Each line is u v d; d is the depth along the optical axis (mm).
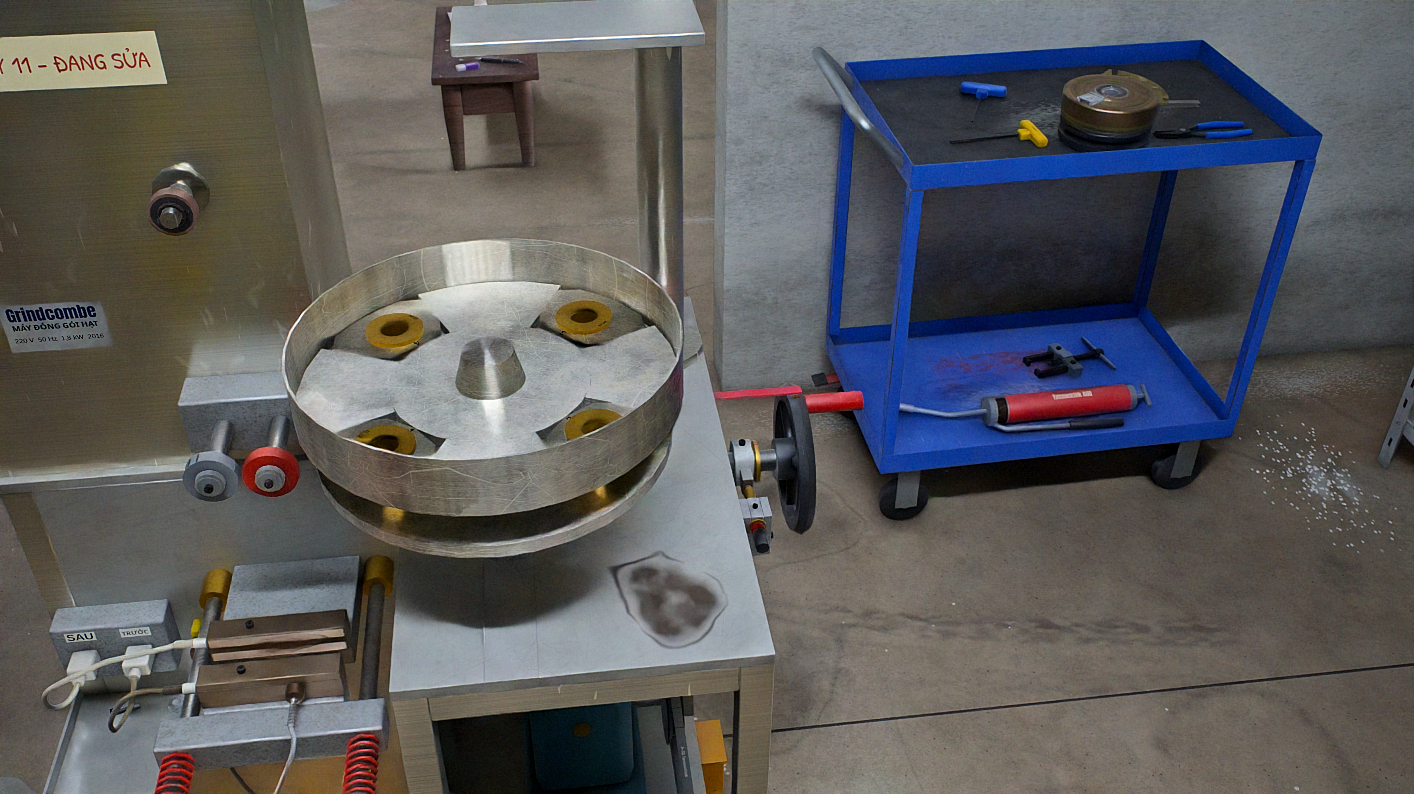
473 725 1970
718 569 1208
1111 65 2583
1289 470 2790
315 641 1290
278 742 1219
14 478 1308
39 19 1057
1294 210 2325
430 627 1148
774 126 2624
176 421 1297
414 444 1057
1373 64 2721
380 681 1530
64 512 1331
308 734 1220
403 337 1180
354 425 1083
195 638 1287
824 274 2843
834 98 2606
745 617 1159
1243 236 2930
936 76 2537
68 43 1071
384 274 1214
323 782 1619
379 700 1253
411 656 1121
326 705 1248
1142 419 2660
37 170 1130
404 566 1209
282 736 1218
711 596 1179
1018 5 2544
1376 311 3107
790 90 2584
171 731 1222
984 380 2770
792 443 1498
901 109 2414
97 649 1397
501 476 990
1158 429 2578
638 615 1161
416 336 1182
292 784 1614
